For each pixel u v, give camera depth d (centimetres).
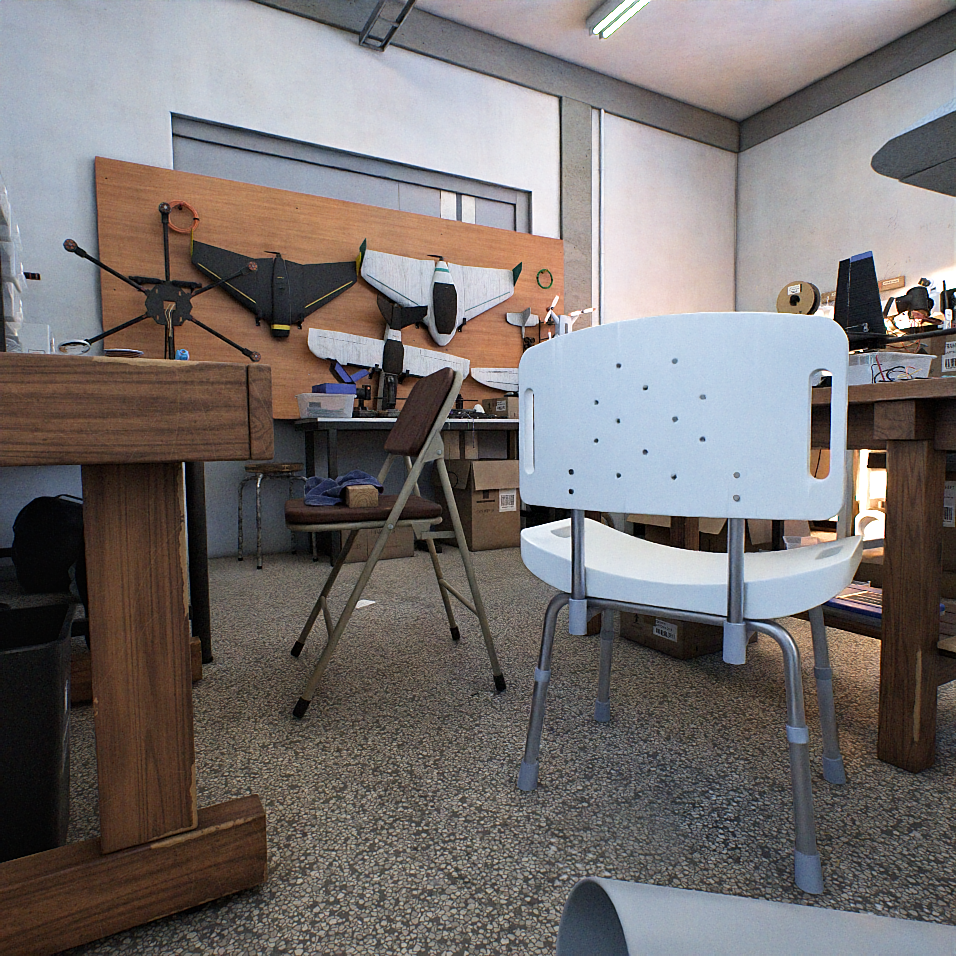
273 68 338.6
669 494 92.6
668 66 434.9
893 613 117.8
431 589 265.8
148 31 309.4
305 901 85.7
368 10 359.1
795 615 143.8
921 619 113.9
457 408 384.2
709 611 94.4
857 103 432.4
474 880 89.4
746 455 87.6
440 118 387.3
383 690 158.3
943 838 97.4
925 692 115.8
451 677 166.4
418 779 116.3
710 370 88.8
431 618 222.2
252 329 336.3
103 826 77.5
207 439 72.0
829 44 412.8
